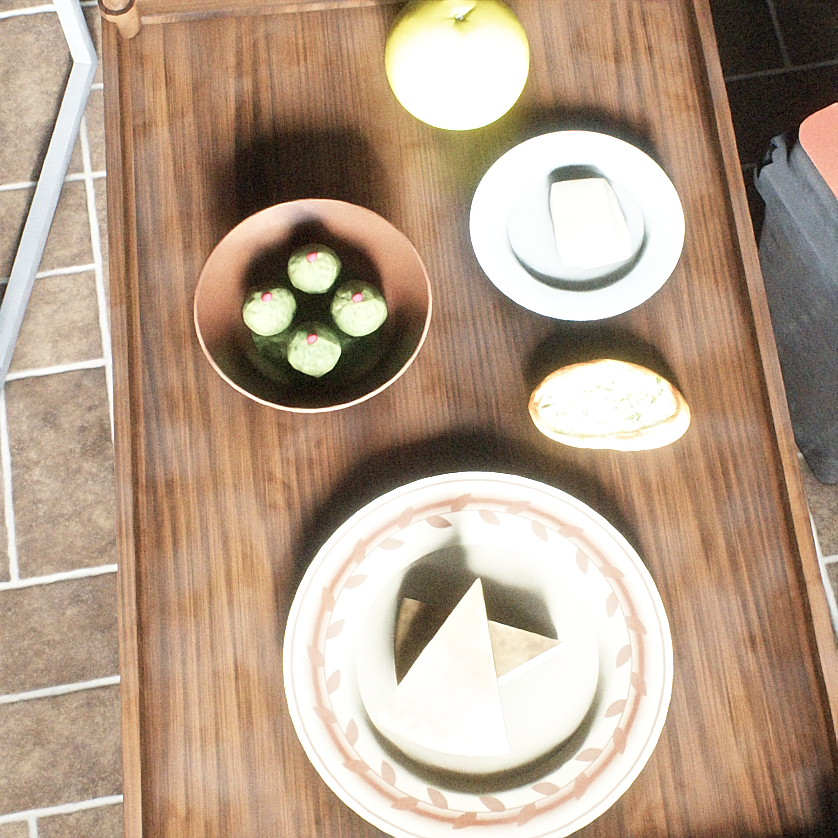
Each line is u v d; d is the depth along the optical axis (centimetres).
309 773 111.2
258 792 110.8
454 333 123.8
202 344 118.4
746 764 111.4
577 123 130.8
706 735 112.1
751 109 222.0
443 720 108.3
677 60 133.0
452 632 109.9
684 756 111.6
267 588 116.2
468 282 125.5
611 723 110.6
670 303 124.7
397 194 128.4
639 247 125.6
